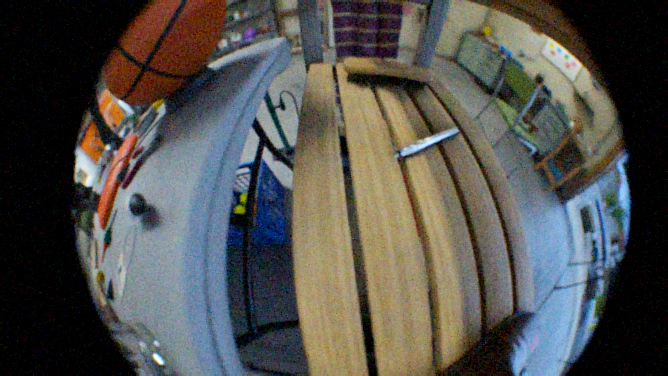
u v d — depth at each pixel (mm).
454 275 126
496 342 69
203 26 62
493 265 127
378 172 173
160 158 86
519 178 992
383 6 207
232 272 670
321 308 115
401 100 235
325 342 101
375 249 139
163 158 85
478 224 148
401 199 160
